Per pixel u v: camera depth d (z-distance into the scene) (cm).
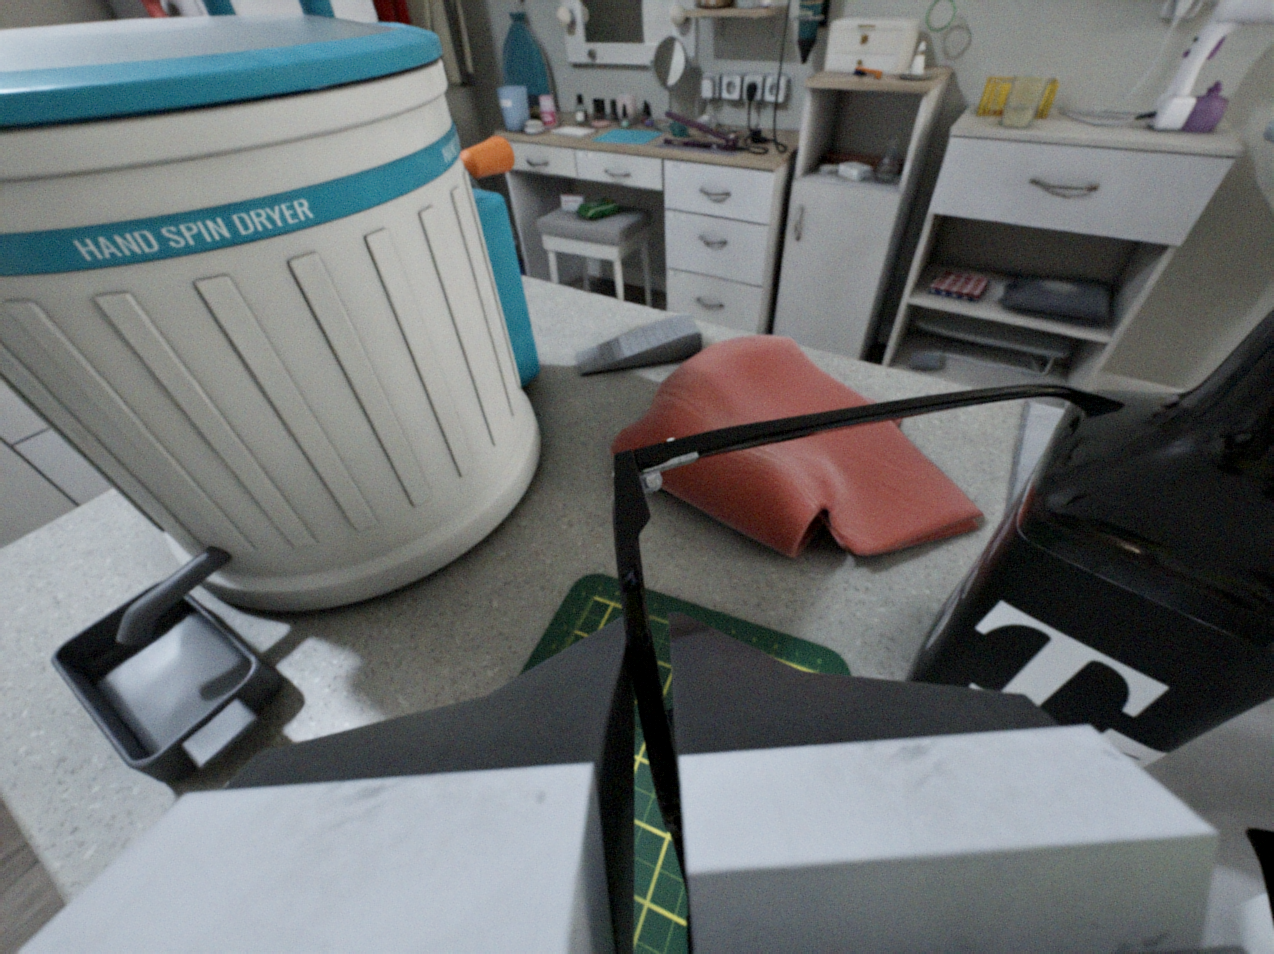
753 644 31.0
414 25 222.4
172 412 23.5
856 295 187.0
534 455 41.6
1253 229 151.6
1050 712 21.4
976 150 143.5
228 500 27.3
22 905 96.1
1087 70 150.0
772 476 35.5
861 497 38.1
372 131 22.6
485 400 33.8
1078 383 171.7
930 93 146.4
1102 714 19.8
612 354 53.4
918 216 193.3
